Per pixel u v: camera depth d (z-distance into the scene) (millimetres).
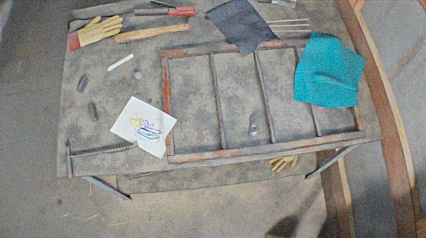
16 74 2159
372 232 1231
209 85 1133
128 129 1069
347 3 1240
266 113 1071
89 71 1165
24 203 1762
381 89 1076
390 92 1045
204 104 1104
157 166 1018
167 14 1249
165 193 1811
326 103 1099
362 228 1338
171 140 1027
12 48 2266
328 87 1125
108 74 1158
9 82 2132
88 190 1813
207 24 1243
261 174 1651
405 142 965
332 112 1087
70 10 2396
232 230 1720
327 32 1230
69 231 1704
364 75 1201
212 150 1039
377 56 1109
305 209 1757
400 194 961
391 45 1016
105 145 1047
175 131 1066
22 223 1706
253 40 1169
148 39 1212
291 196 1792
